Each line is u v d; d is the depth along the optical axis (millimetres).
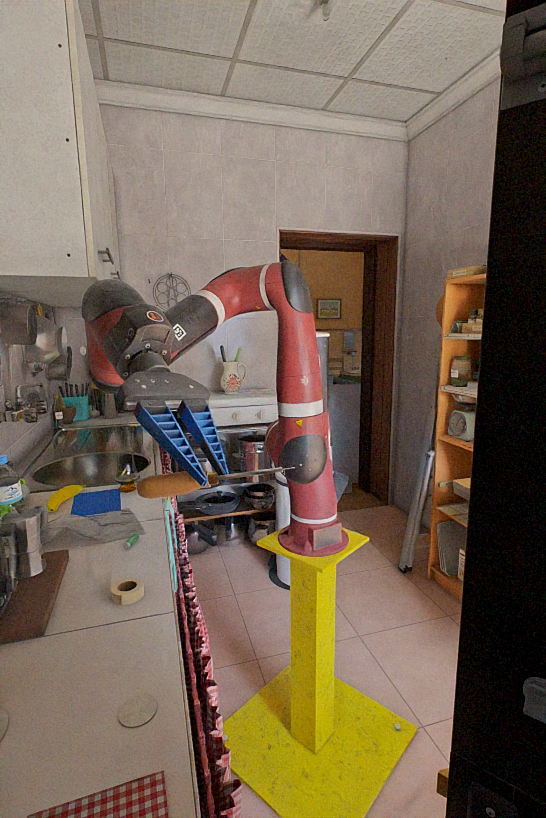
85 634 687
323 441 1010
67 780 463
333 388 3344
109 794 444
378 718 1481
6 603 713
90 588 810
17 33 993
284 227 2709
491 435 268
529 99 230
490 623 286
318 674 1315
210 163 2528
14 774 470
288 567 2233
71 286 1357
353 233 2853
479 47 2019
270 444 1106
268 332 2799
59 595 789
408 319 2969
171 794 448
